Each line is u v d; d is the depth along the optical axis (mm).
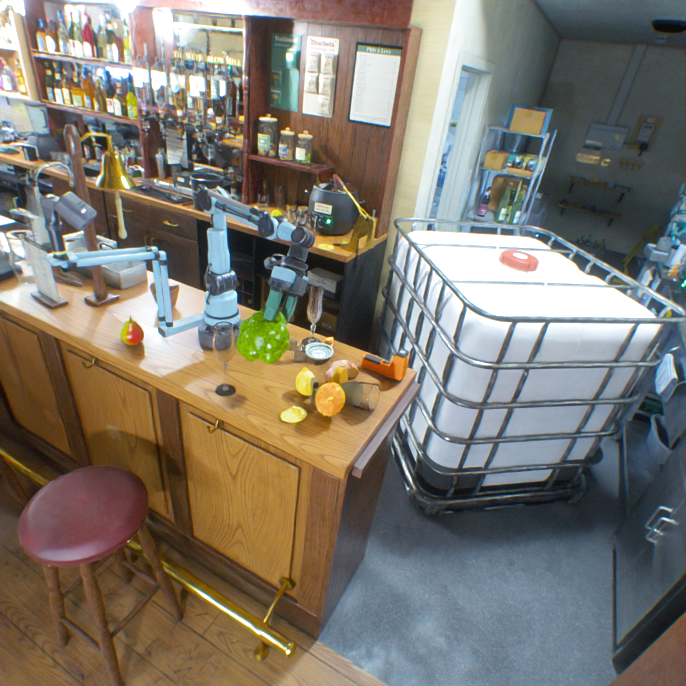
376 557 2067
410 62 2382
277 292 1105
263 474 1421
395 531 2197
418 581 1988
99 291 1621
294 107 2892
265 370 1403
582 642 1834
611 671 1750
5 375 2077
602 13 3902
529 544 2213
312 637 1742
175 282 1856
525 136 4507
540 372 1894
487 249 2428
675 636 1385
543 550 2191
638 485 2362
